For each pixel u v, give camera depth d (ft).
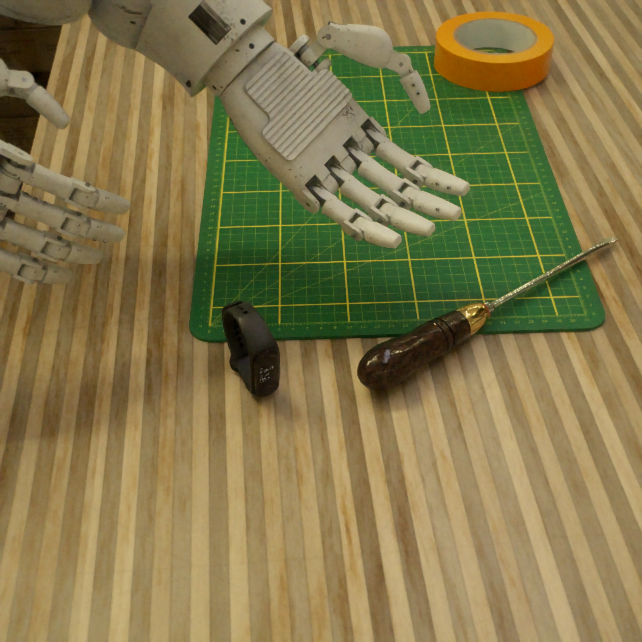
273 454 2.003
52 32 6.443
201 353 2.235
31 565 1.812
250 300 2.358
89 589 1.771
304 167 2.112
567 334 2.259
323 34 2.128
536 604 1.730
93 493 1.936
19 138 6.944
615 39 3.393
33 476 1.972
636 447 1.998
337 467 1.974
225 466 1.982
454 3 3.643
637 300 2.345
